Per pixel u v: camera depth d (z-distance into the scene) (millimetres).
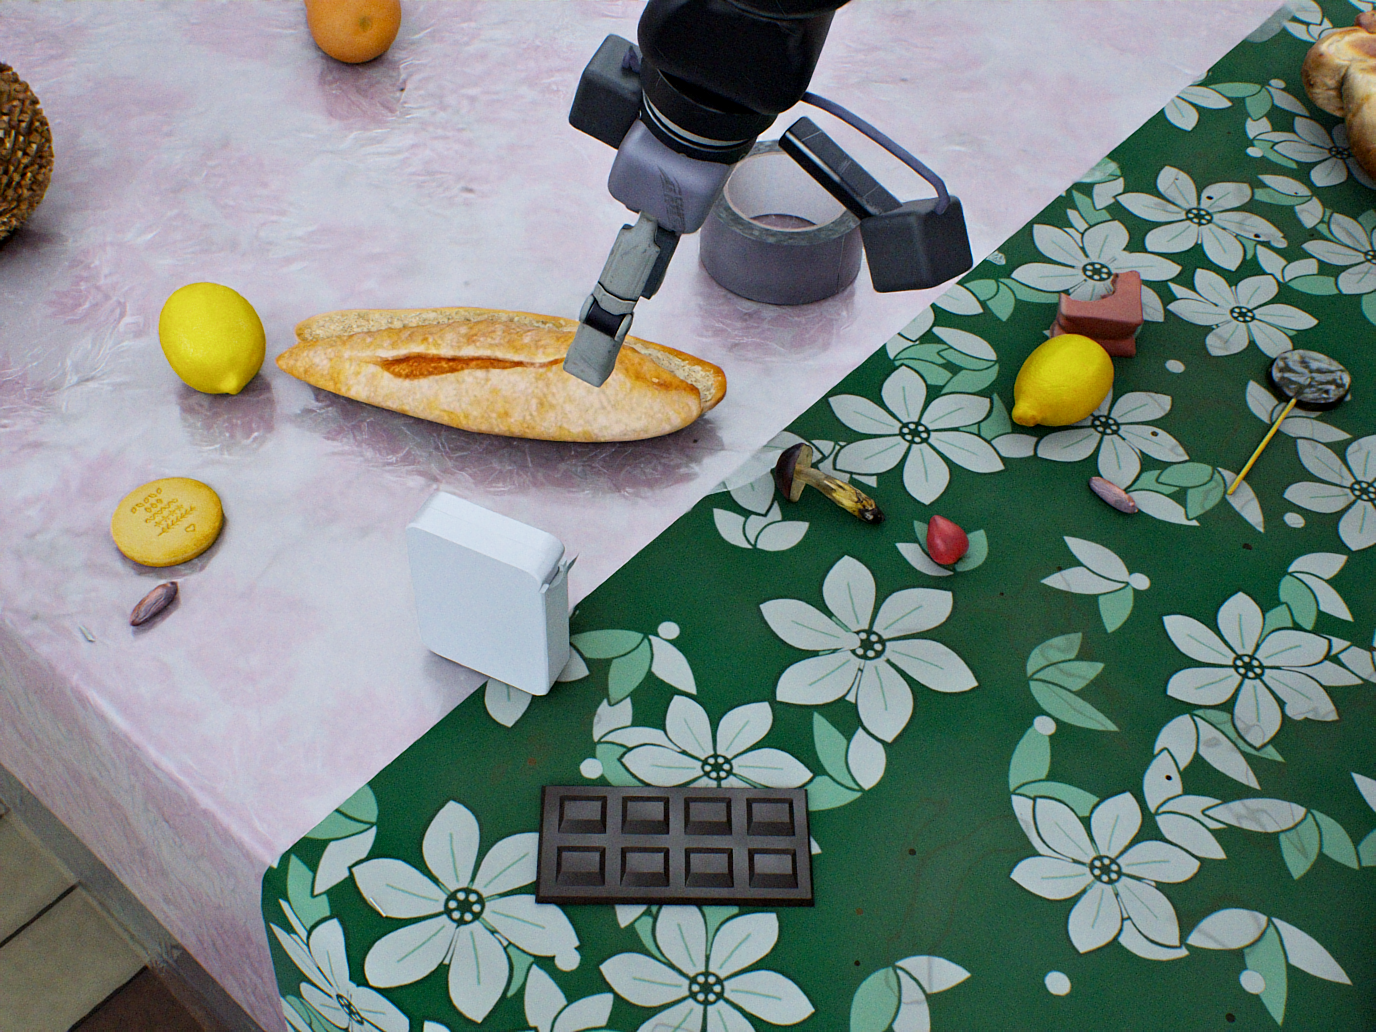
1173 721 832
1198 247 1084
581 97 505
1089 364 935
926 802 794
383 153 1119
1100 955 745
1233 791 805
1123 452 955
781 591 878
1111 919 757
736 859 765
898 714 828
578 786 787
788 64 448
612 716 820
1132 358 1010
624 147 495
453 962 730
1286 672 855
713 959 736
